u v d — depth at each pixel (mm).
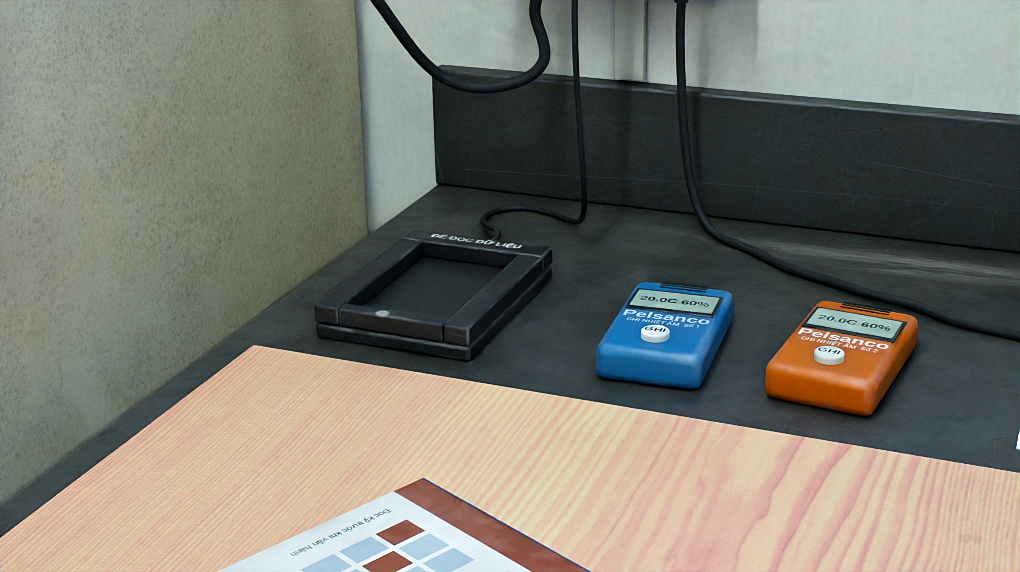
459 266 993
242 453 787
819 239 1054
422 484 743
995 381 851
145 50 905
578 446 788
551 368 875
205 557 699
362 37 1173
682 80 1025
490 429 806
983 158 1008
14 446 842
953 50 1011
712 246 1045
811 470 761
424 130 1182
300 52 1073
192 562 695
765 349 894
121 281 913
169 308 964
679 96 1030
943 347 892
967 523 714
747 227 1078
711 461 771
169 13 923
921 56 1020
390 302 941
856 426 806
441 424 812
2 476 836
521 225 1089
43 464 867
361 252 1046
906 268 1003
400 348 898
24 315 835
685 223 1087
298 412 828
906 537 704
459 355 884
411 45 1040
